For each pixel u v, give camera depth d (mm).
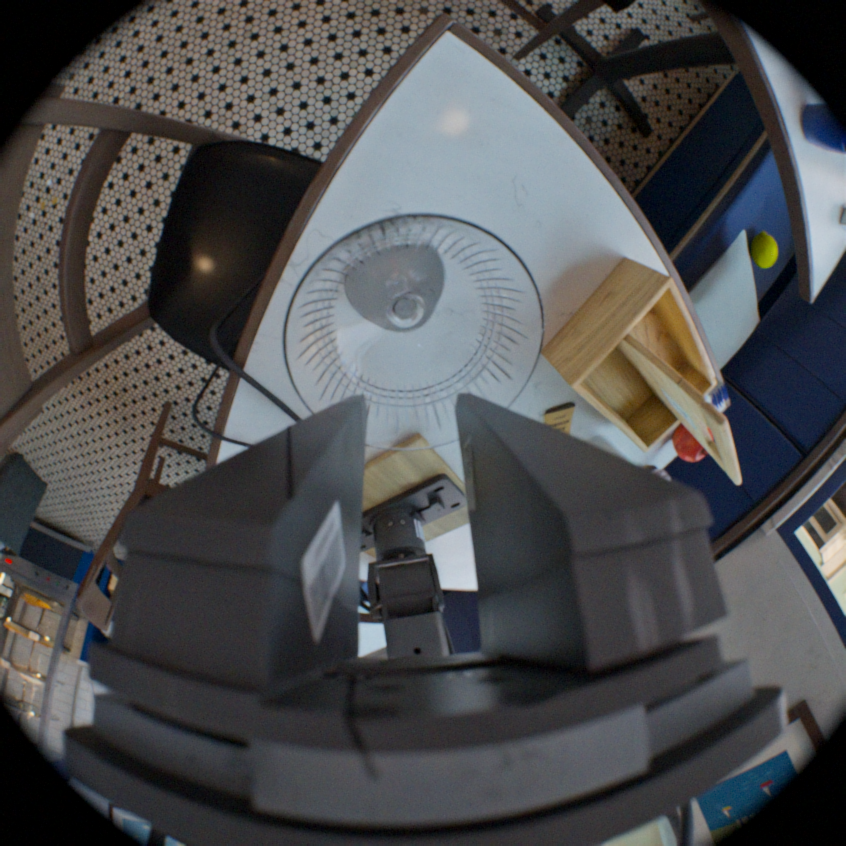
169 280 414
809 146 137
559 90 588
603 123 655
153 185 561
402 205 200
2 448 178
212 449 309
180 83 397
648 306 217
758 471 605
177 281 420
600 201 211
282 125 572
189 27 287
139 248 660
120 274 684
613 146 707
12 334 172
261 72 455
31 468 992
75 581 1207
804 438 506
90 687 1073
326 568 54
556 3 382
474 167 187
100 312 730
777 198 416
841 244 233
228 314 272
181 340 491
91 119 115
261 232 410
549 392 343
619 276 247
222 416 285
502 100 154
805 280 297
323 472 58
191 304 452
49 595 1006
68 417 919
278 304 229
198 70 391
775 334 622
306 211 189
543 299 268
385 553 361
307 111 563
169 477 1270
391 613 295
